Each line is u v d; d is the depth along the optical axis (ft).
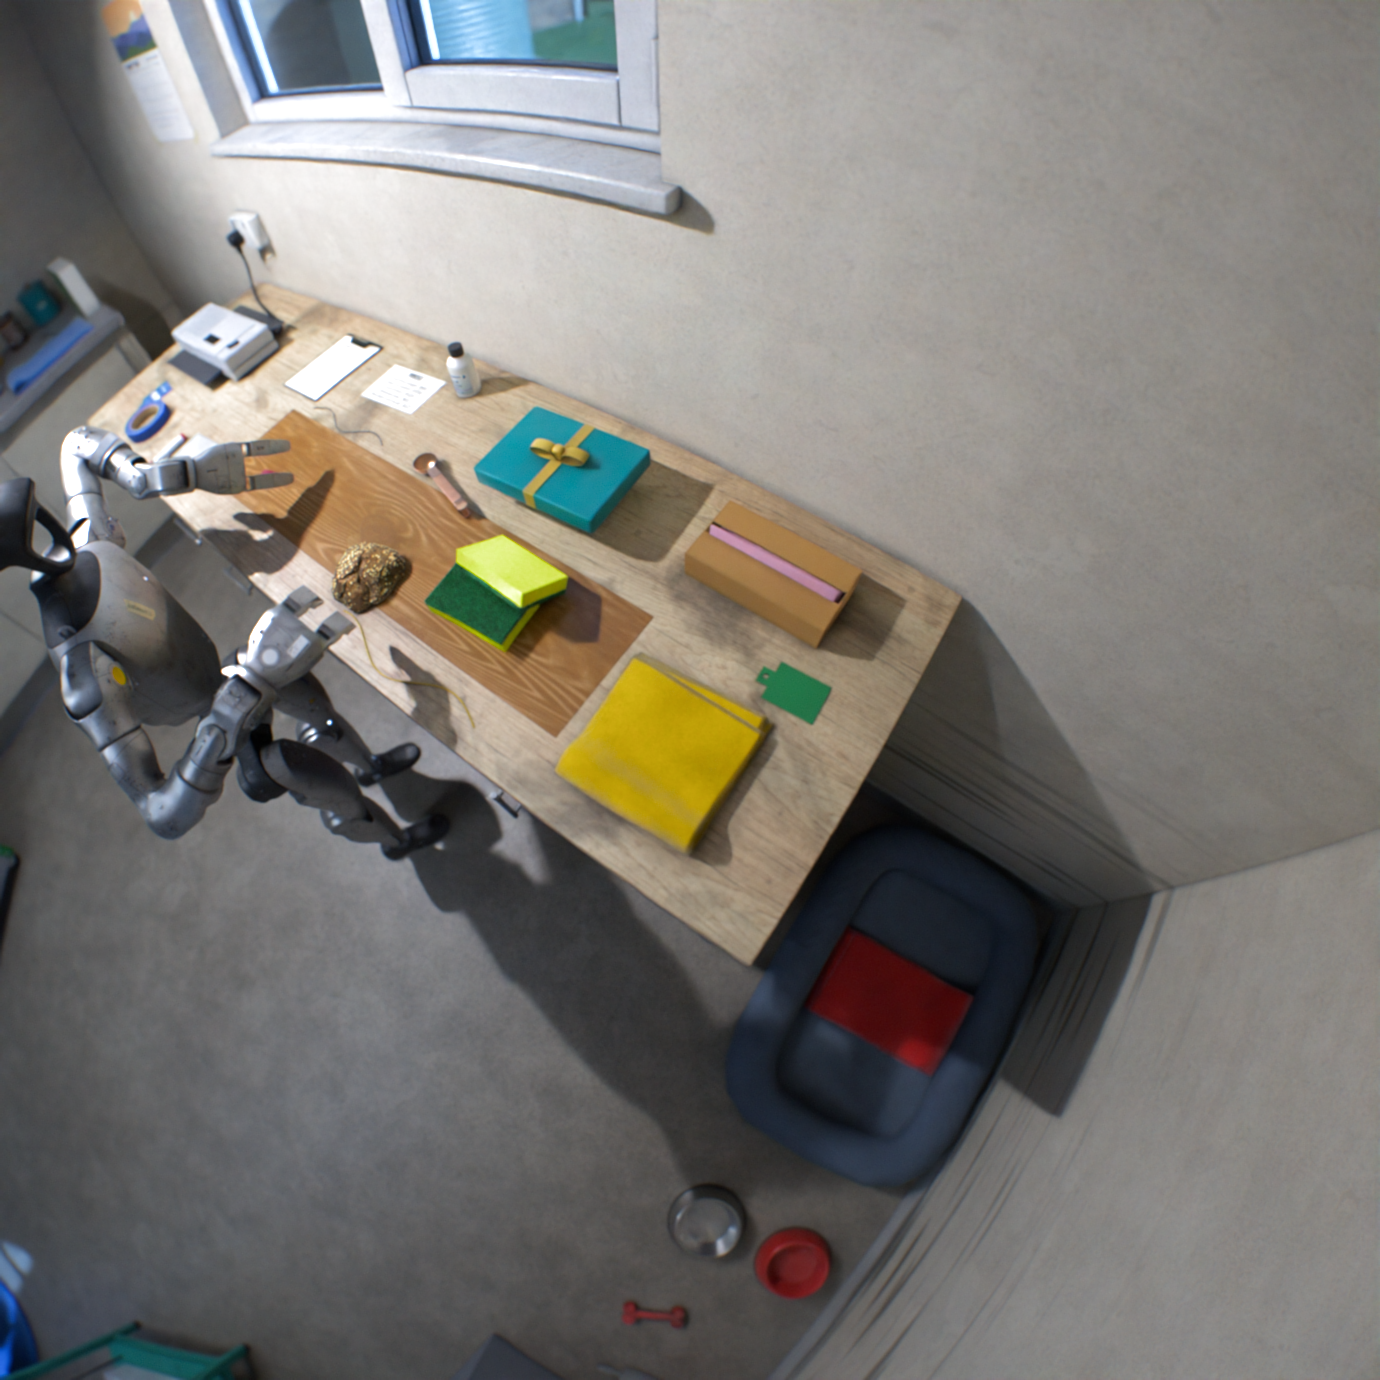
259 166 3.119
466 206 2.649
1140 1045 2.906
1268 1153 1.602
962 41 1.112
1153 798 3.044
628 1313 3.592
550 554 2.988
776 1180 4.127
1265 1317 1.036
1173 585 2.058
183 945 4.865
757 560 2.754
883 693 2.653
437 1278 3.744
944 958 4.677
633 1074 4.515
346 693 5.951
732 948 2.233
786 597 2.670
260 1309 3.446
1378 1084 1.287
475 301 3.260
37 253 4.341
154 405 3.622
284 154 2.772
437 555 3.003
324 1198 3.985
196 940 4.893
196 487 2.704
